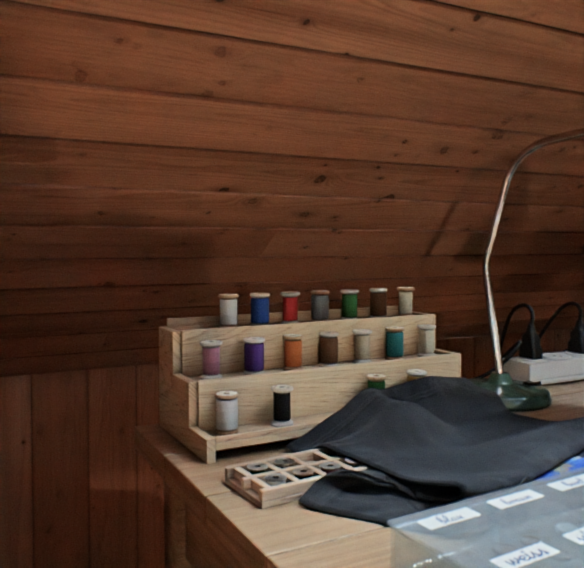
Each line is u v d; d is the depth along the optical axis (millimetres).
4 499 1388
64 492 1445
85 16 664
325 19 746
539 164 1163
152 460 753
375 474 600
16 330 1213
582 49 911
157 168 904
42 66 704
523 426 810
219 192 995
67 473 1446
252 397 763
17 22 649
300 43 768
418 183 1116
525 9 814
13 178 848
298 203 1075
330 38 773
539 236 1446
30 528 1414
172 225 1037
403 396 817
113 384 1487
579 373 1093
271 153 945
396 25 782
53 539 1437
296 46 771
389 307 992
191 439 725
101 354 1406
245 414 759
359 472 595
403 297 971
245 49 755
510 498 490
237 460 696
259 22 726
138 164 886
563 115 1045
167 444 751
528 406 901
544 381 1054
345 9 741
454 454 654
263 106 848
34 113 758
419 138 999
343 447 668
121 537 1507
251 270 1241
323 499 575
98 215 964
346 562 473
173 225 1038
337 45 786
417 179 1104
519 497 492
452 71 882
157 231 1041
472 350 1988
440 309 1700
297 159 968
